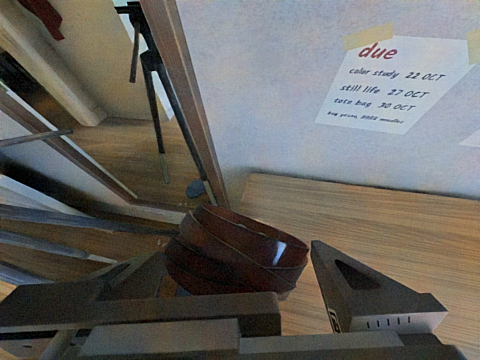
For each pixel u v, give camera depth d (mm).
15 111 486
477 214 409
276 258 104
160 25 246
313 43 253
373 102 303
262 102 345
